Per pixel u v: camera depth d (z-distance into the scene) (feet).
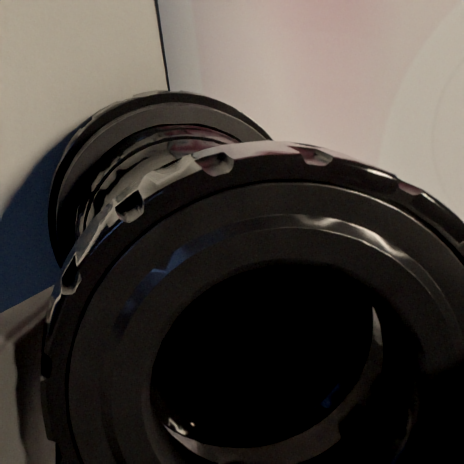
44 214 0.592
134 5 0.573
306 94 0.583
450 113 0.588
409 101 0.586
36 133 0.584
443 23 0.579
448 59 0.582
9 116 0.581
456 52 0.582
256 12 0.574
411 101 0.586
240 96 0.582
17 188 0.589
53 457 0.338
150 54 0.578
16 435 0.300
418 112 0.587
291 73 0.581
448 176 0.594
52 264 0.597
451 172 0.594
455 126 0.589
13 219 0.592
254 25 0.575
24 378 0.310
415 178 0.594
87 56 0.577
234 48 0.577
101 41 0.576
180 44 0.575
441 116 0.588
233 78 0.580
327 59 0.580
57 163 0.587
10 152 0.585
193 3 0.571
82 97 0.581
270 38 0.577
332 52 0.579
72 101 0.581
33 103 0.581
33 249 0.595
